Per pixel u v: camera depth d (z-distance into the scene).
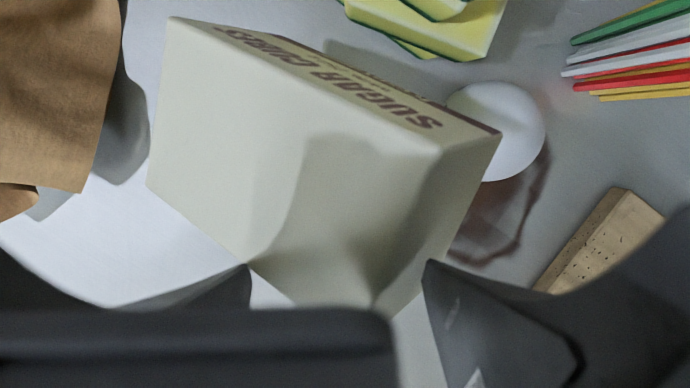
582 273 0.264
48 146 0.213
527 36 0.259
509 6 0.256
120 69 0.250
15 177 0.216
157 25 0.247
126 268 0.267
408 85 0.259
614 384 0.056
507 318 0.085
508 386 0.086
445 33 0.196
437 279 0.134
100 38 0.243
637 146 0.272
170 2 0.246
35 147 0.211
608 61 0.218
